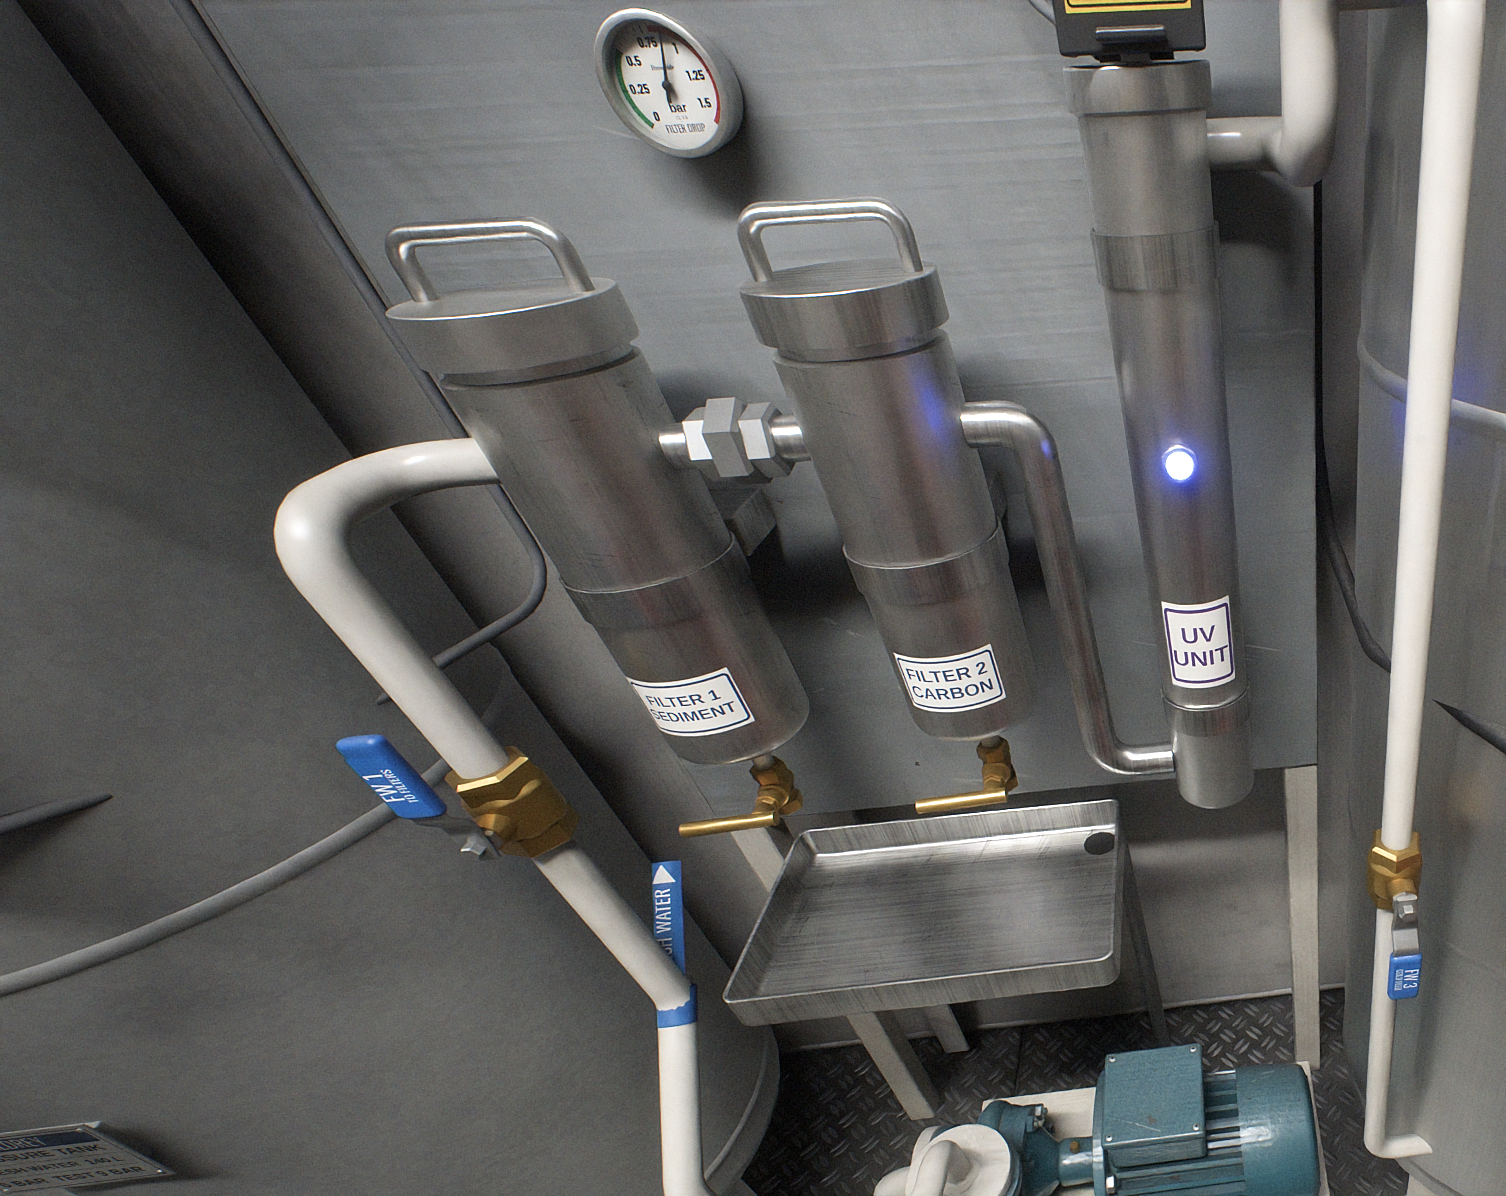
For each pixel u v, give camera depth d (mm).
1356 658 656
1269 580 732
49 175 416
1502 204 366
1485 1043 700
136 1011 495
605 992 726
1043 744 815
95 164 442
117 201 447
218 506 472
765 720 605
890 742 794
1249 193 553
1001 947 765
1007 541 683
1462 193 334
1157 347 478
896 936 779
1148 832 1095
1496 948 626
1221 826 1103
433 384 568
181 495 456
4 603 407
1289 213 563
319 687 520
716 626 556
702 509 534
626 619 525
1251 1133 949
